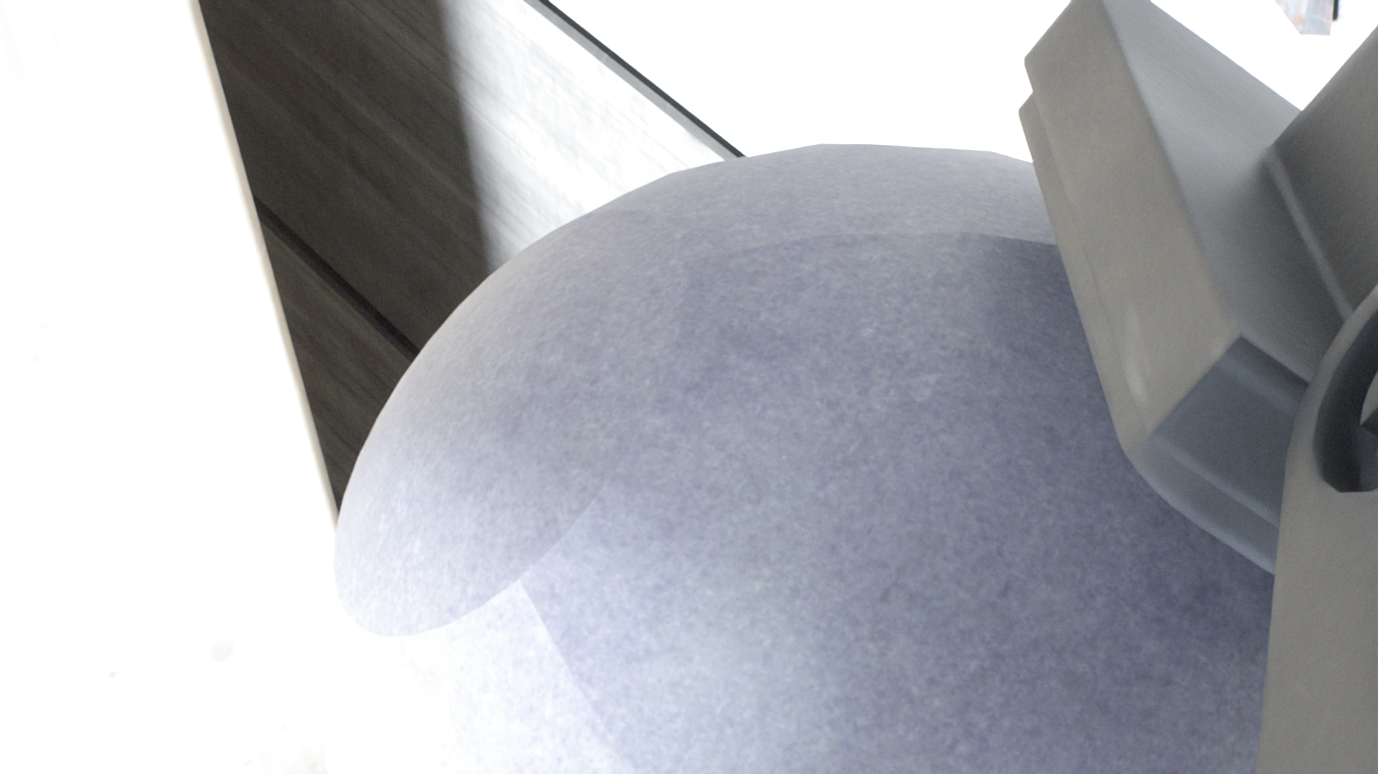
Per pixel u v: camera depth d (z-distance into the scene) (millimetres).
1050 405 131
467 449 136
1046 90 133
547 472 133
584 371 135
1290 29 348
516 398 136
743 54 464
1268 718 94
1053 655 127
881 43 427
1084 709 127
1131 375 110
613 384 133
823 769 127
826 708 126
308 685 557
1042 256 138
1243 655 130
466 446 137
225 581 527
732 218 139
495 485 134
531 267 144
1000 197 142
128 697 528
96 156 456
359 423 725
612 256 140
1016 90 404
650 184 149
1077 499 129
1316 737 91
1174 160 118
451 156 588
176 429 499
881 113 438
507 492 134
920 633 127
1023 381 132
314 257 692
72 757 527
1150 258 114
